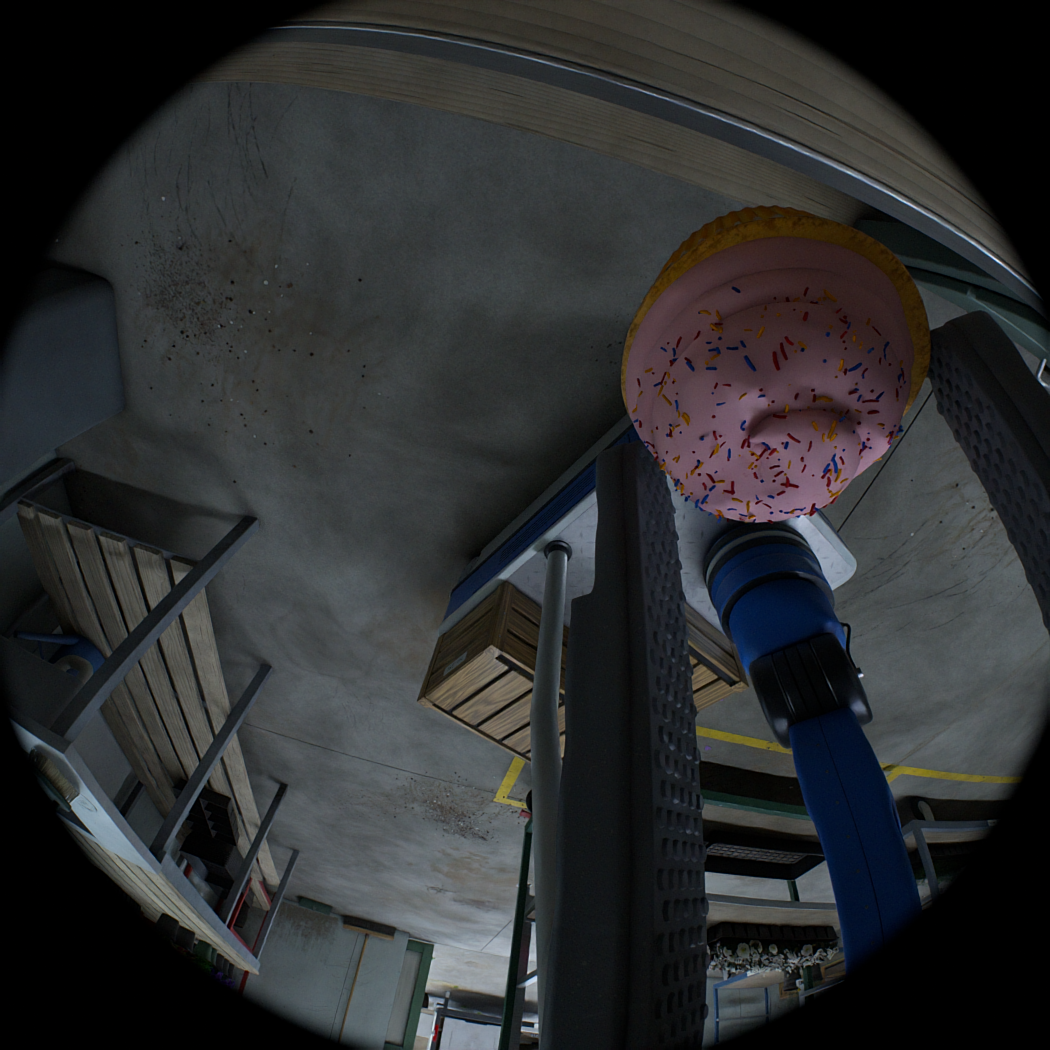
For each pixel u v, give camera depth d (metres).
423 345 1.070
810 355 0.073
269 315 1.062
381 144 0.856
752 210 0.096
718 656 0.981
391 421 1.181
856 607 1.347
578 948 0.060
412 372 1.107
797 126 0.156
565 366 1.064
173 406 1.217
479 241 0.942
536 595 1.079
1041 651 1.376
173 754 1.862
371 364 1.106
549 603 0.848
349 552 1.429
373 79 0.629
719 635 1.057
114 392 1.168
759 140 0.168
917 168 0.155
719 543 0.909
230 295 1.043
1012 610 1.295
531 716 0.669
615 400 1.094
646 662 0.081
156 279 1.031
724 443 0.085
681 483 0.095
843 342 0.072
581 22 0.145
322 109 0.825
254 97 0.812
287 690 1.870
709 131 0.183
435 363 1.090
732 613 0.819
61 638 1.354
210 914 1.550
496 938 3.576
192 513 1.415
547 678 0.712
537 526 1.055
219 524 1.427
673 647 0.094
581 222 0.905
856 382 0.074
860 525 1.199
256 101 0.816
